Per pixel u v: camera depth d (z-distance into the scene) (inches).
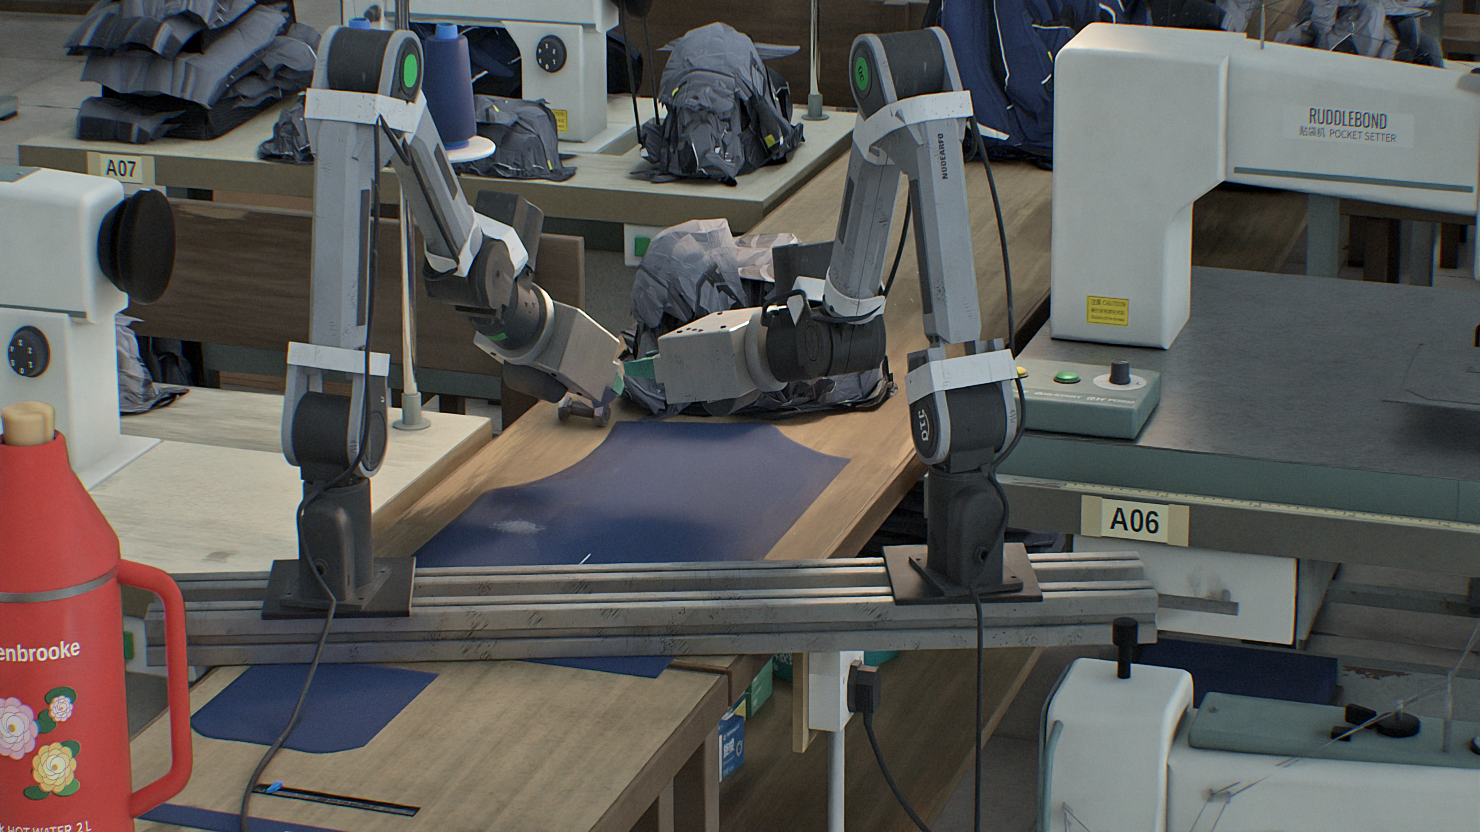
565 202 187.60
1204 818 84.46
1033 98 190.98
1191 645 154.26
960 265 121.84
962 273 121.86
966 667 174.83
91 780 97.06
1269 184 148.59
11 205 138.72
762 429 146.24
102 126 198.31
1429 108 145.43
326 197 119.58
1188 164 148.64
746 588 124.32
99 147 196.98
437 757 113.14
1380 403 143.59
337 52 120.57
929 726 167.55
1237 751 84.33
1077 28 192.28
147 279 138.34
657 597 122.10
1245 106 148.04
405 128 120.75
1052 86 191.11
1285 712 85.54
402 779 111.42
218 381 213.29
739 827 156.42
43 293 139.16
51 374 139.72
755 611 121.38
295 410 120.87
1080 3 191.69
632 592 124.10
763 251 149.05
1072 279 151.53
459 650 121.09
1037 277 169.23
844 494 138.18
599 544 132.67
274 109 206.02
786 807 158.45
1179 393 144.99
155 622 120.20
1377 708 154.28
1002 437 122.19
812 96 202.18
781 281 132.79
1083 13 192.04
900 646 122.01
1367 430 140.11
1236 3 224.90
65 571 95.32
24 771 96.29
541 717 116.38
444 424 147.13
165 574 97.59
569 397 147.15
